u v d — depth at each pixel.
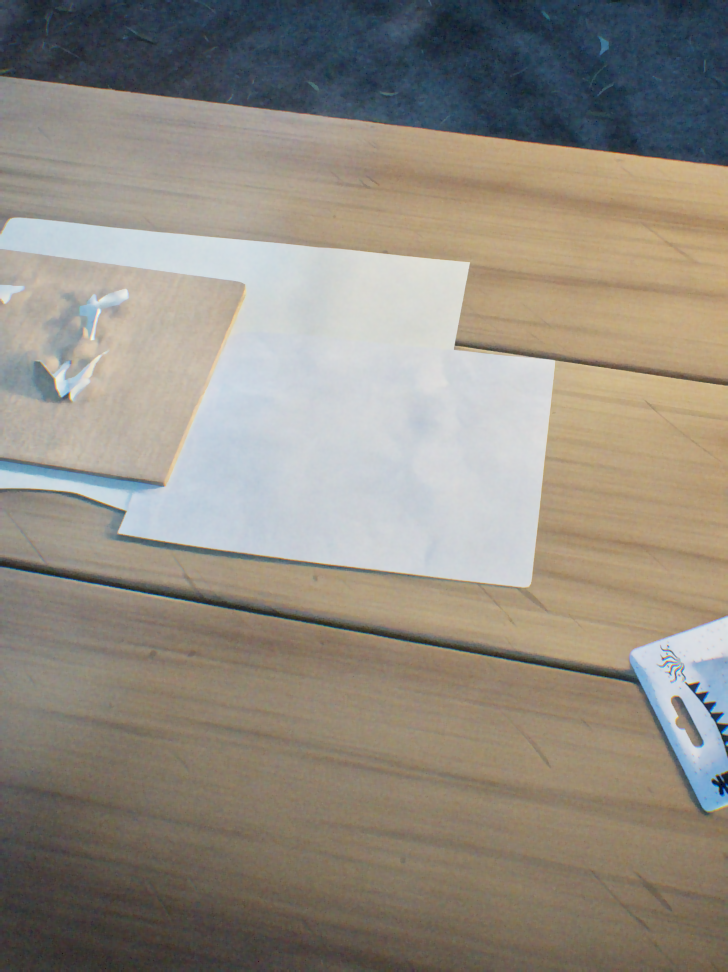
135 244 0.779
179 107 0.870
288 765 0.559
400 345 0.721
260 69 2.213
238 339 0.725
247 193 0.811
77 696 0.582
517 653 0.595
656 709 0.575
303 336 0.725
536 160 0.830
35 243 0.781
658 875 0.527
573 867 0.529
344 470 0.663
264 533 0.637
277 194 0.810
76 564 0.628
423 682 0.585
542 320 0.735
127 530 0.639
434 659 0.593
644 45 2.253
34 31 2.294
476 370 0.709
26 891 0.524
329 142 0.844
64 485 0.659
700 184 0.813
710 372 0.708
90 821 0.543
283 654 0.595
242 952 0.508
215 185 0.816
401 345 0.721
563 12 2.321
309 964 0.505
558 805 0.546
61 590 0.619
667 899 0.520
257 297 0.748
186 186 0.816
